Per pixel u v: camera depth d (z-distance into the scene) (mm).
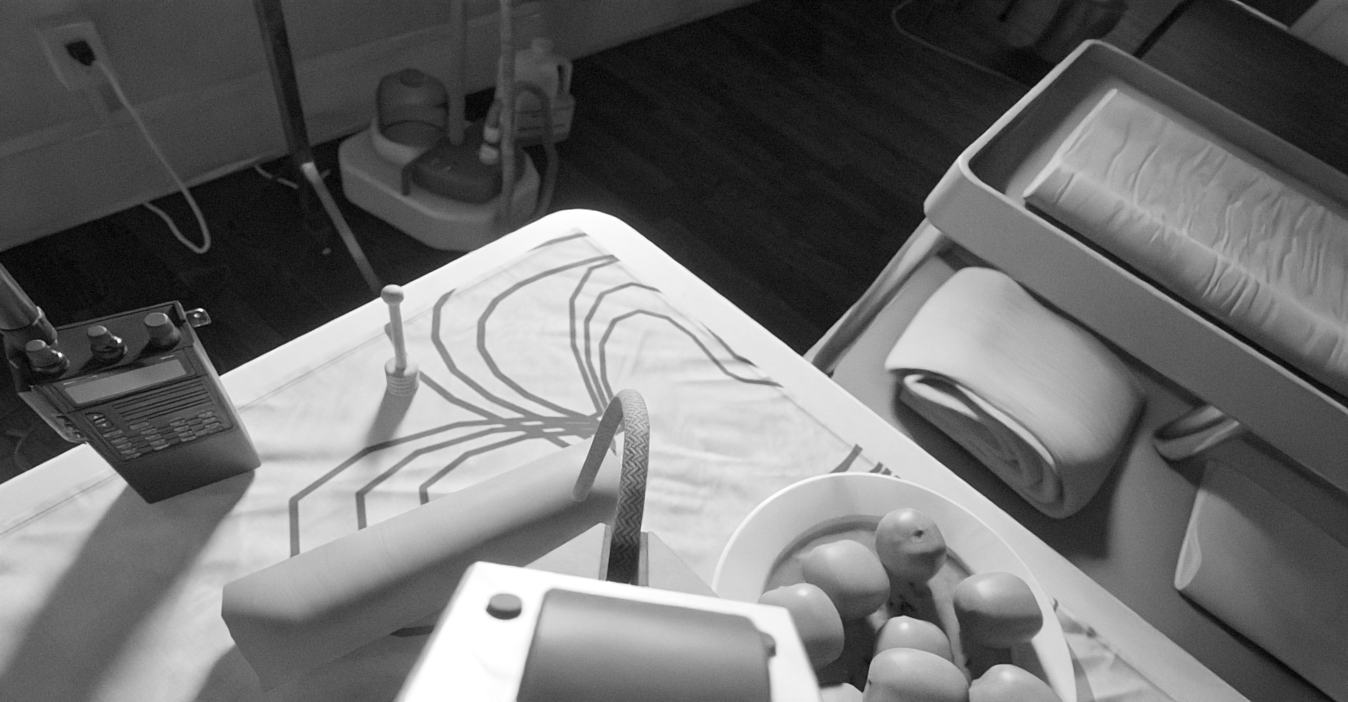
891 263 668
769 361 565
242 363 1230
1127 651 483
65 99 1162
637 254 602
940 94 2453
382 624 348
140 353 296
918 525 422
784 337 1574
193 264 1327
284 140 1523
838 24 2595
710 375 541
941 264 1060
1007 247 569
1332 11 3827
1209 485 900
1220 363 522
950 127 2328
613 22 2050
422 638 384
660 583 167
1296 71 3588
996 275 988
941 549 418
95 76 1134
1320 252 663
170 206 1394
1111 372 946
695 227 1725
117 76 1196
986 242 578
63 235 1298
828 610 381
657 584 166
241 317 1284
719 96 2104
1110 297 543
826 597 390
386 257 1446
